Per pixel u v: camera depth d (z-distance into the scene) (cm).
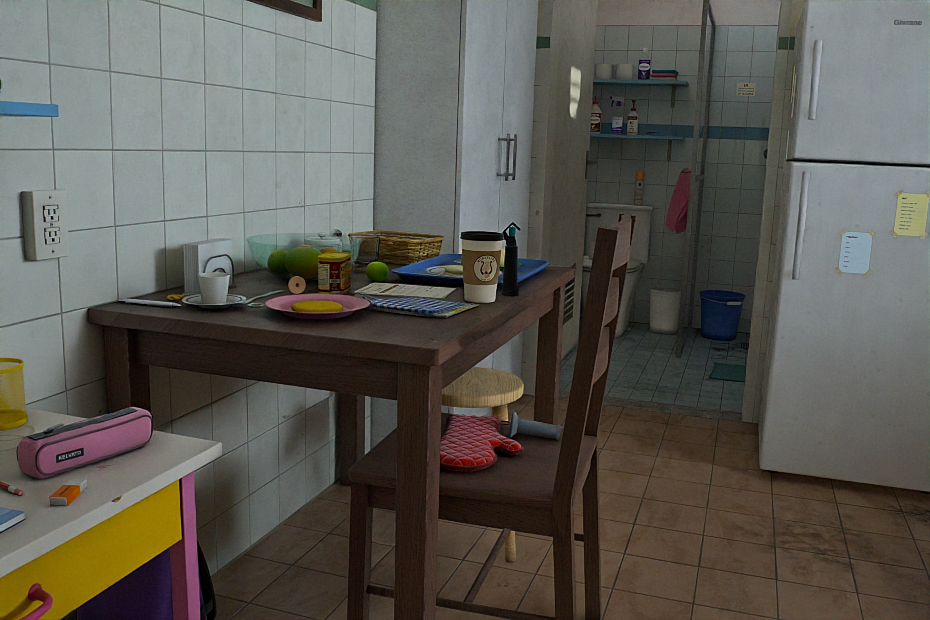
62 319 151.5
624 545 230.0
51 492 104.8
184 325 149.8
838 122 253.2
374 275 197.4
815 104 249.3
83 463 112.5
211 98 187.6
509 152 297.0
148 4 164.8
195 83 181.7
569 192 410.6
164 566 145.2
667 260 527.1
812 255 262.2
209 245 175.4
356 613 163.8
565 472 147.6
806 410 270.6
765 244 327.2
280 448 231.6
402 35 261.6
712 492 268.7
